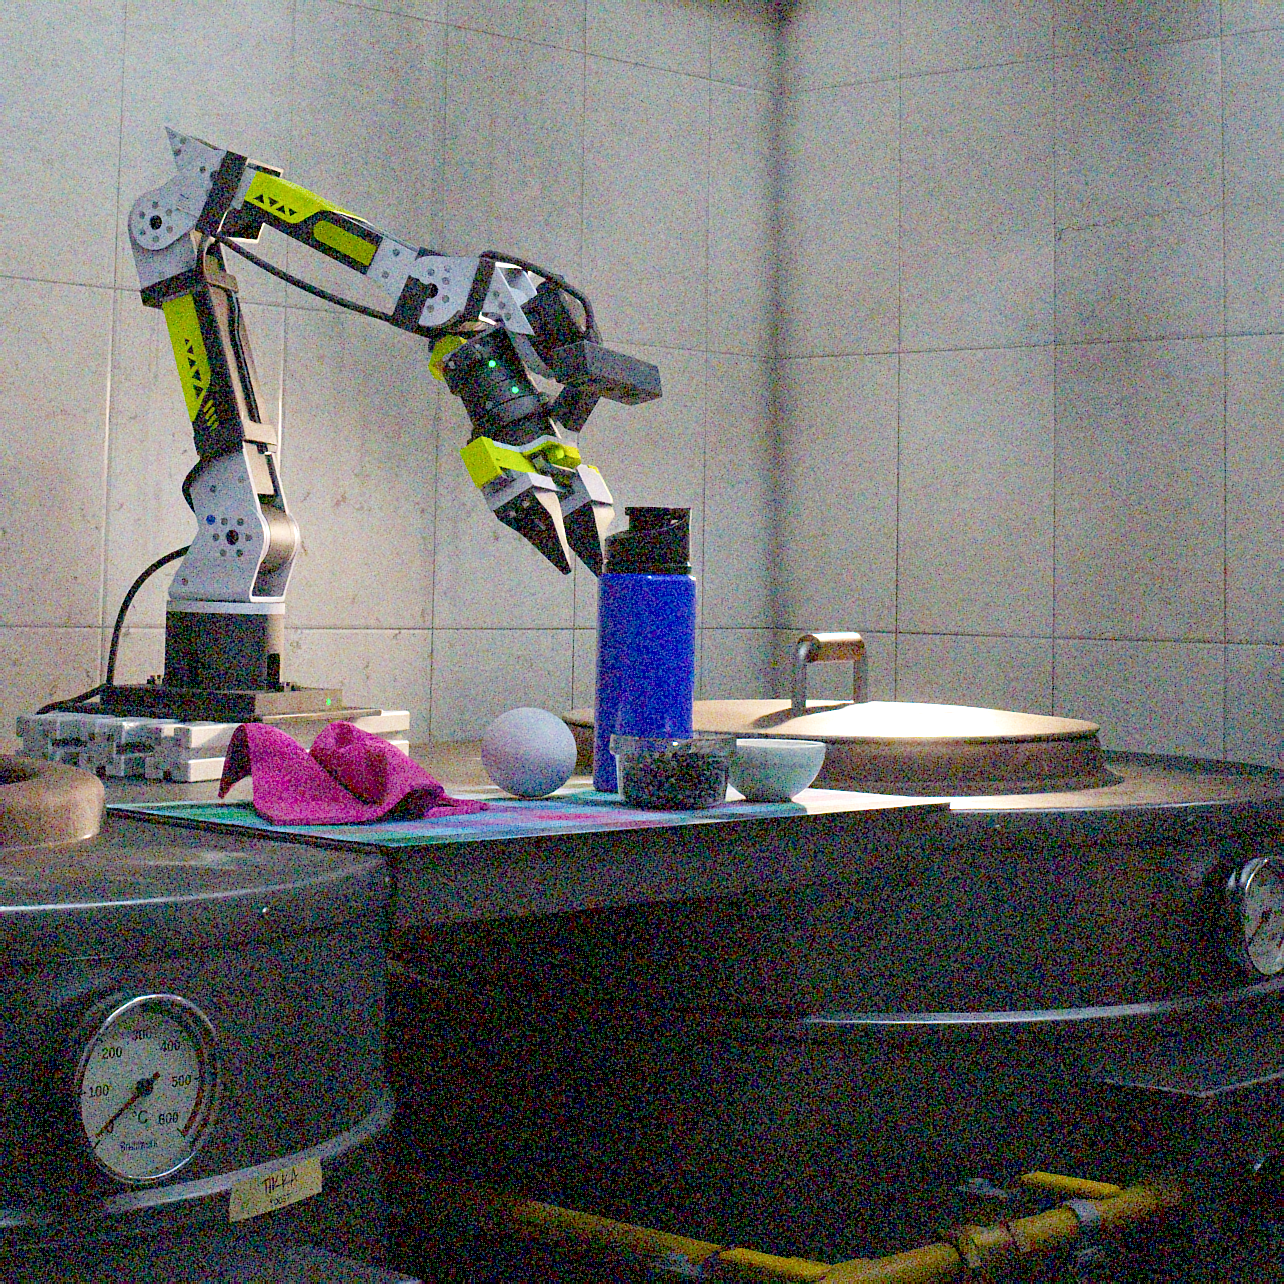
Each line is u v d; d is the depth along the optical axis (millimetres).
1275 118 2664
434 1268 2084
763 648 3038
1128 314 2763
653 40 2986
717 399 3014
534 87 2853
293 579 2579
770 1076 1955
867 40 3044
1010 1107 1950
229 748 1821
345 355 2645
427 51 2751
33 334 2396
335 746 1794
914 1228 1930
